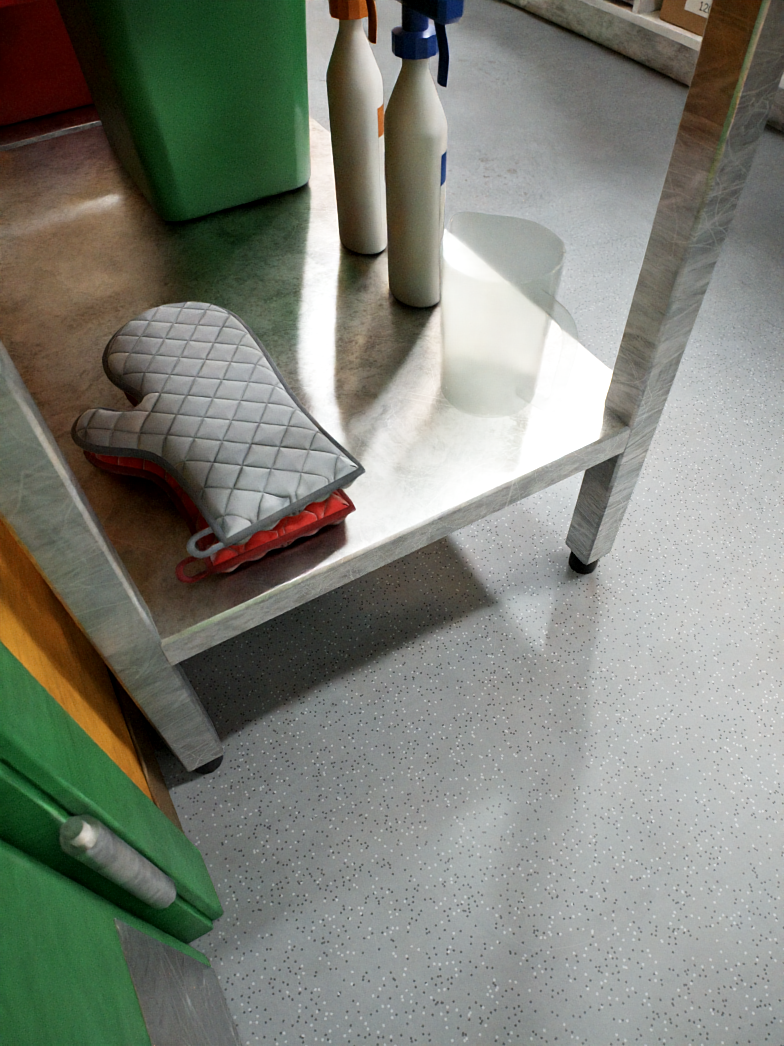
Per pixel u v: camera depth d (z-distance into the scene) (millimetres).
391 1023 573
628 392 620
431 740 721
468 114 1630
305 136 871
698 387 1038
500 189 1408
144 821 474
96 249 842
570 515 896
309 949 607
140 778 603
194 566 554
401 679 763
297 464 543
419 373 689
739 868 639
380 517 580
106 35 693
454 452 623
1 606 415
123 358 627
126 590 453
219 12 719
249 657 783
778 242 1276
